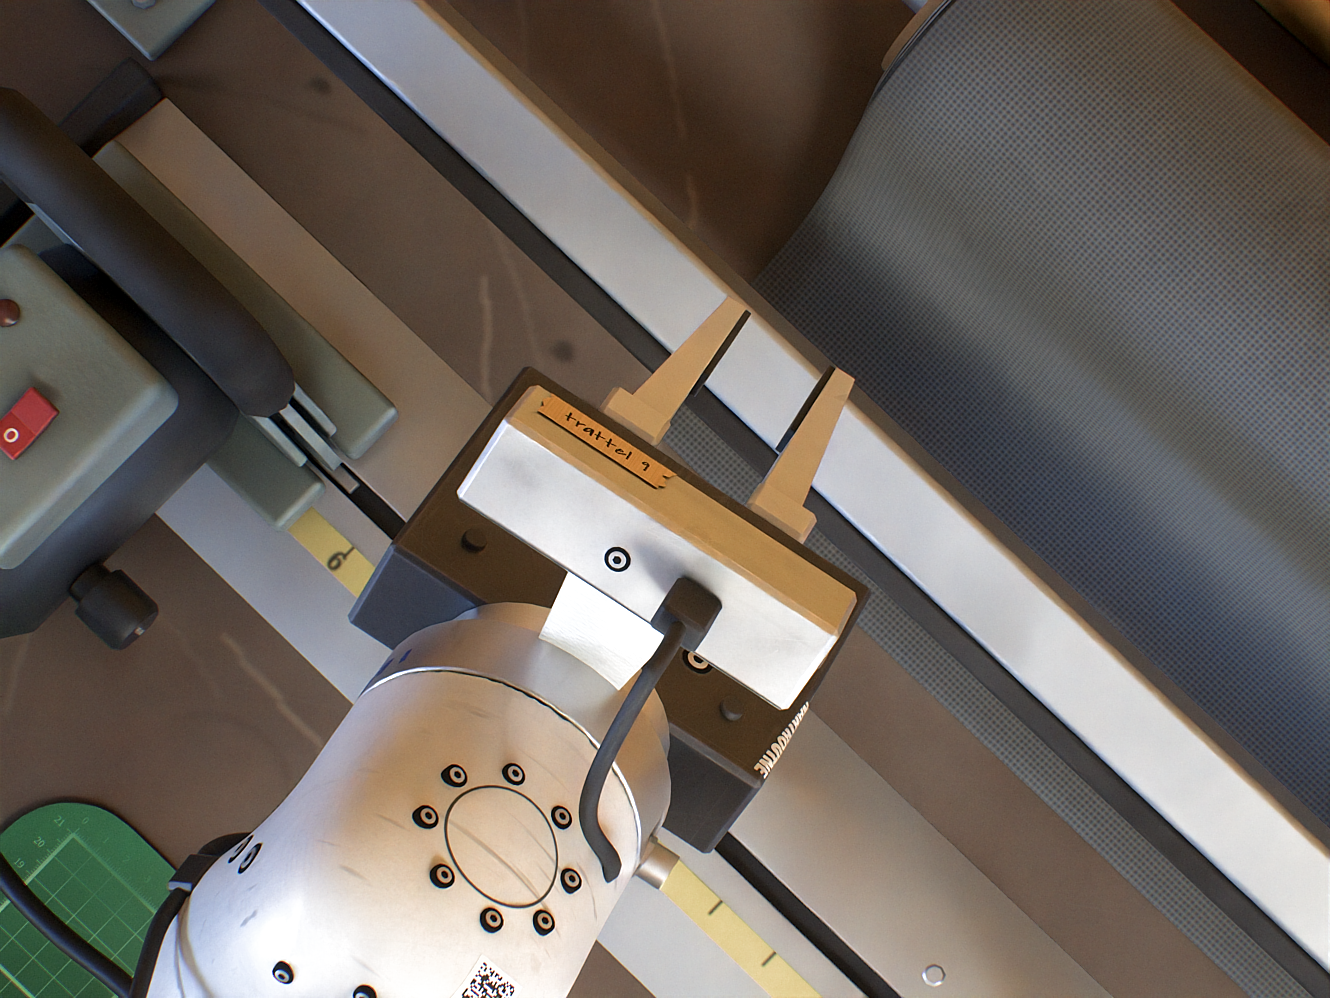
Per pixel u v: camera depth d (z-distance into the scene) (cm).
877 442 113.4
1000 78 113.6
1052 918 123.3
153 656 124.8
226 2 127.9
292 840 78.3
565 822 80.1
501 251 126.6
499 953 77.7
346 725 82.4
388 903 76.9
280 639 124.8
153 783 124.2
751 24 127.7
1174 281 113.2
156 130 126.9
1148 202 112.9
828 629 80.0
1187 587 122.8
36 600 116.1
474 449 89.1
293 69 127.6
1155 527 122.2
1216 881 112.6
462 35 115.5
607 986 123.1
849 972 123.0
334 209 126.9
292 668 124.7
